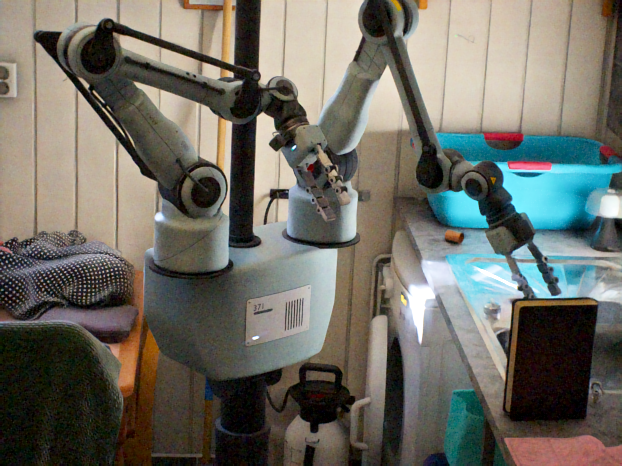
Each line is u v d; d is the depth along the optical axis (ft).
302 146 9.552
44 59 13.883
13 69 13.761
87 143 14.140
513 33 14.093
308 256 10.191
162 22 13.853
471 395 12.542
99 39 8.828
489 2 14.007
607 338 11.125
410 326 12.743
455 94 14.229
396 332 13.689
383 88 14.167
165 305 9.968
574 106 14.337
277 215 14.471
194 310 9.762
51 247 13.099
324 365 13.422
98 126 14.100
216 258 9.609
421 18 13.996
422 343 12.515
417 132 9.757
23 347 10.463
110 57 8.896
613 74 14.173
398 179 14.441
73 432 10.731
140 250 14.481
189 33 13.899
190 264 9.541
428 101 14.232
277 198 14.284
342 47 14.028
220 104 9.463
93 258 12.769
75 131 14.113
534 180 13.324
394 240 13.950
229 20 13.754
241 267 9.821
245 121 9.587
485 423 10.603
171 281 9.871
